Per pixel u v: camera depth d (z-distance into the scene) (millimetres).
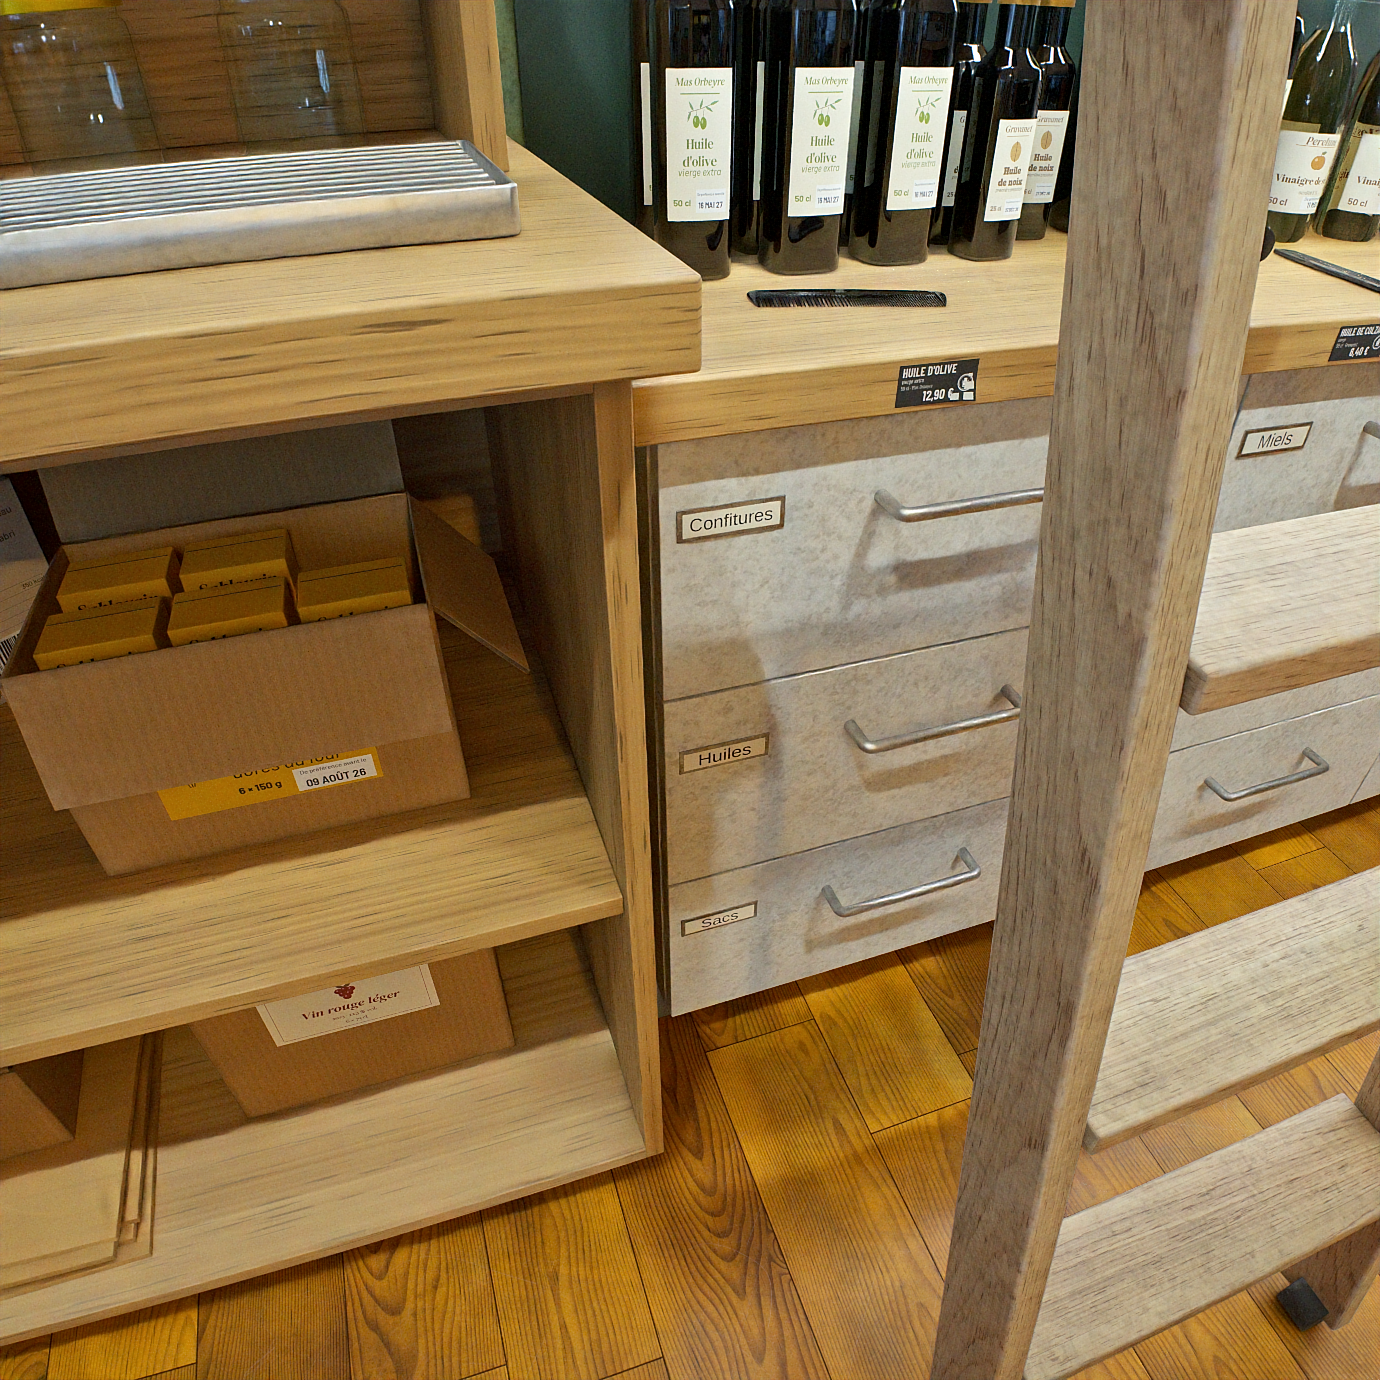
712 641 698
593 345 356
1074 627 367
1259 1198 675
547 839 687
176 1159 844
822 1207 931
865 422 626
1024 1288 525
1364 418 787
